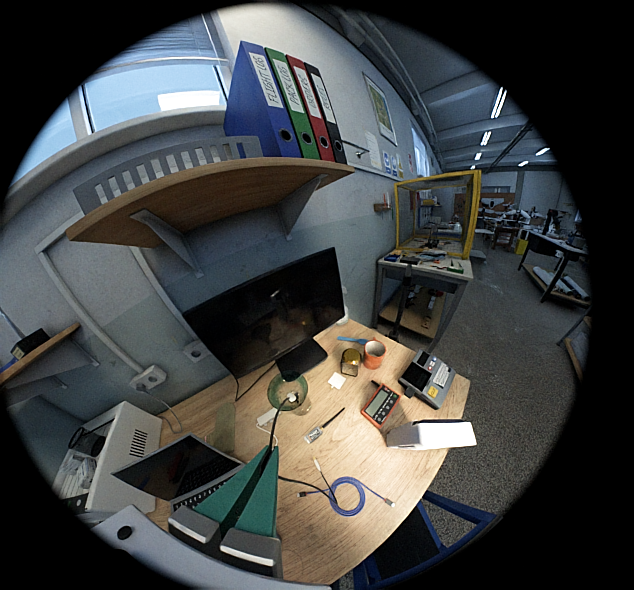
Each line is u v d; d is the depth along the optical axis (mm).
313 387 434
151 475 123
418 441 107
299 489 180
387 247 1073
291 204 402
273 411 380
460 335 837
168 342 403
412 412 249
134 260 272
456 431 85
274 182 238
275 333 431
